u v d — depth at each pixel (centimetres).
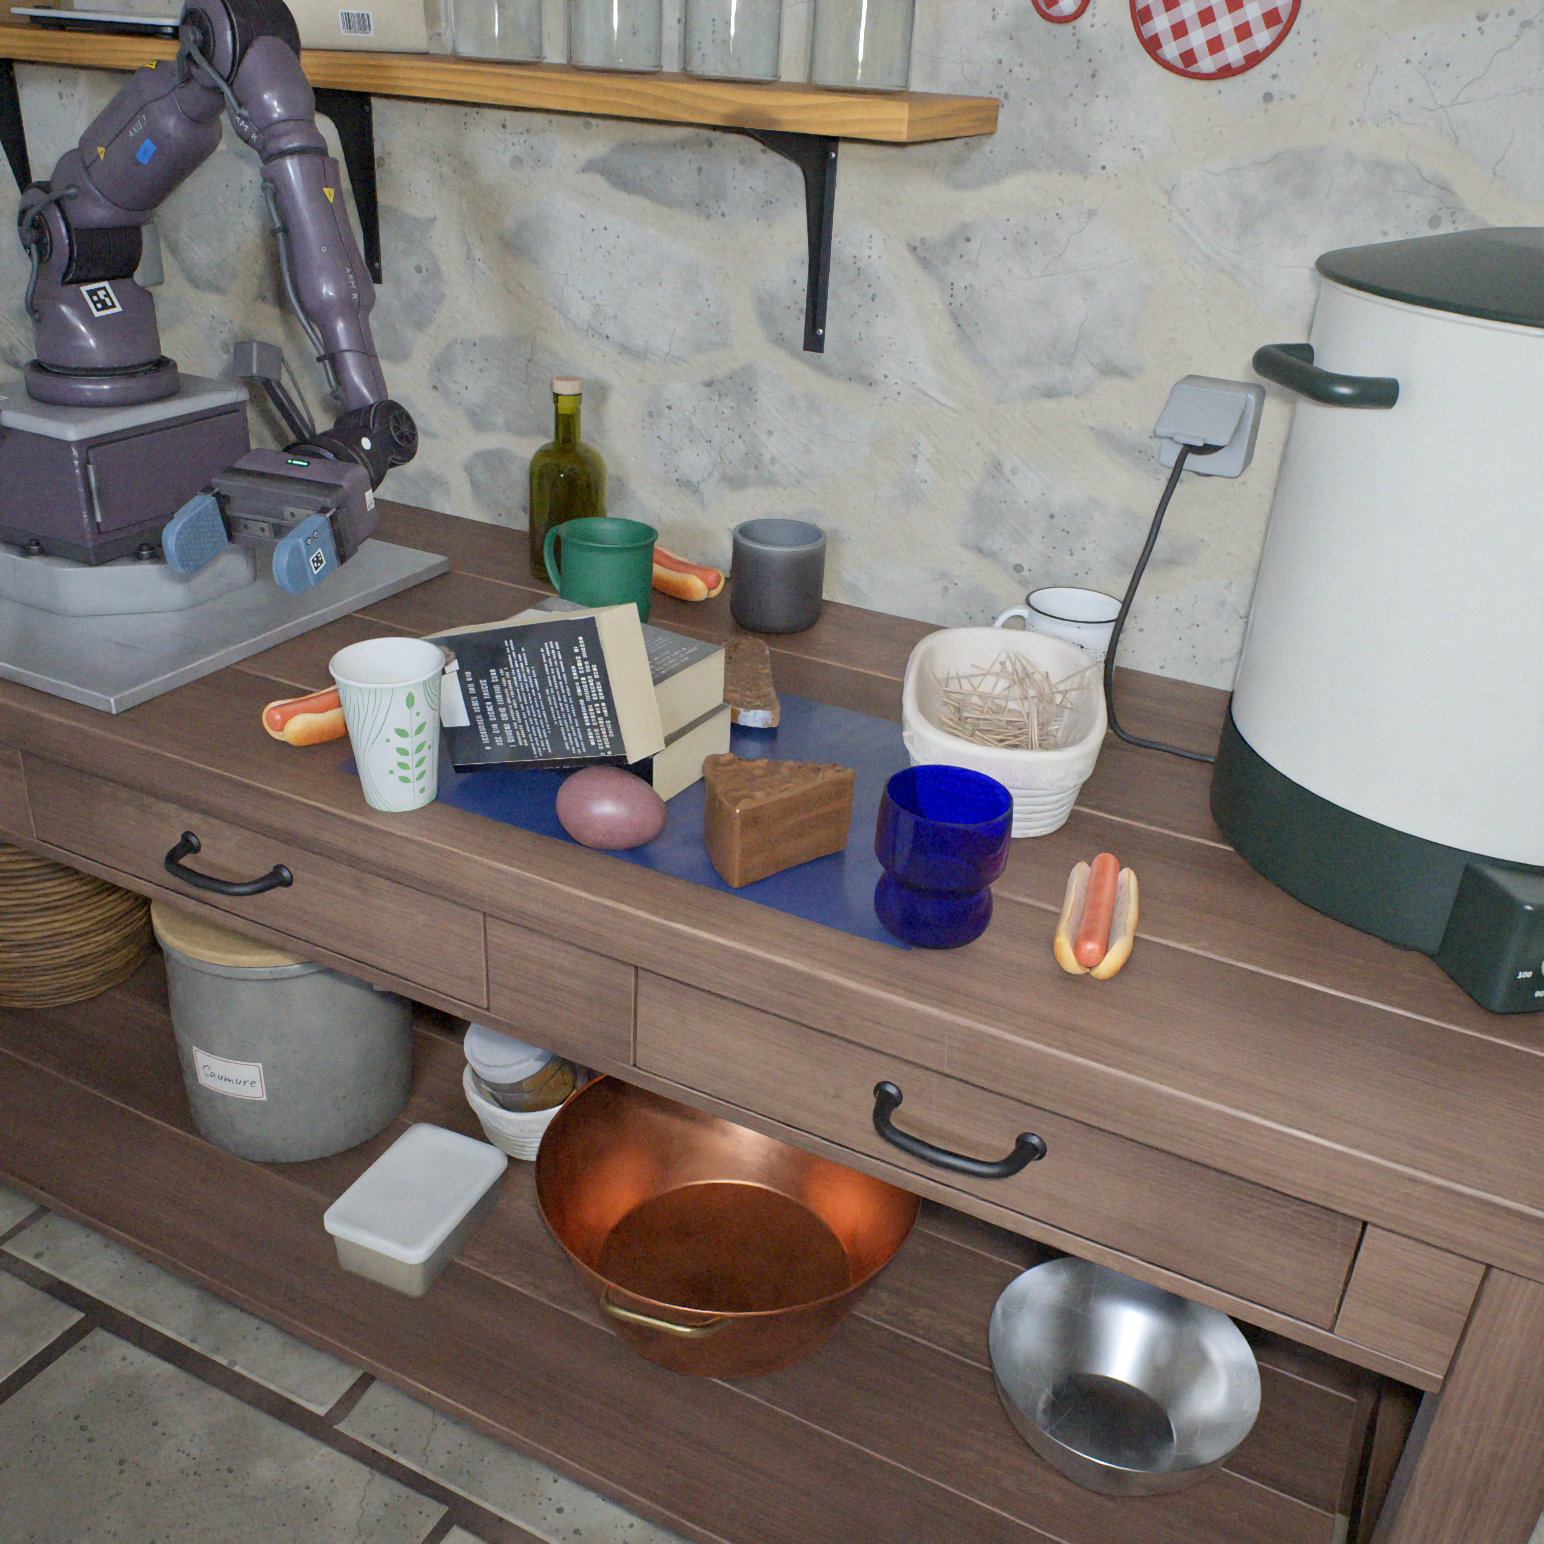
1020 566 142.3
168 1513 151.5
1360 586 91.6
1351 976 95.8
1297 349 93.9
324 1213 156.9
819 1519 128.0
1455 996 94.4
